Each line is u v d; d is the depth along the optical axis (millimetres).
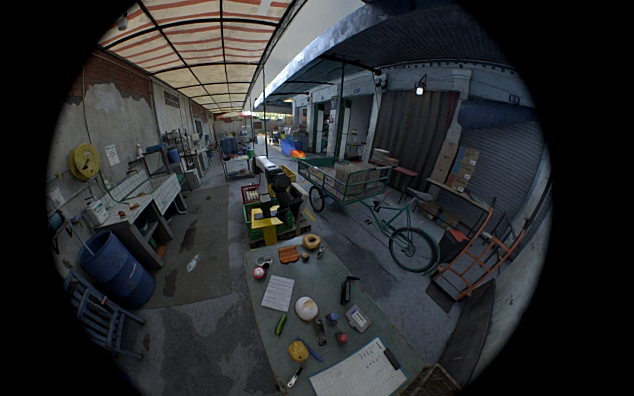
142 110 1416
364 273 1321
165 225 1452
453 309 723
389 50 1240
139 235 914
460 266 1140
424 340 595
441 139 1884
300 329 388
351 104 4590
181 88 2625
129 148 1218
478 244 1372
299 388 205
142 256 958
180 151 2903
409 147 2584
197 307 895
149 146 1764
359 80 3362
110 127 772
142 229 1051
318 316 432
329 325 399
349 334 362
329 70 2668
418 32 632
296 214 639
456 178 1630
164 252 1340
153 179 1722
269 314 432
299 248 744
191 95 3610
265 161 665
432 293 960
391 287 1135
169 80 1952
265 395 390
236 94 4713
